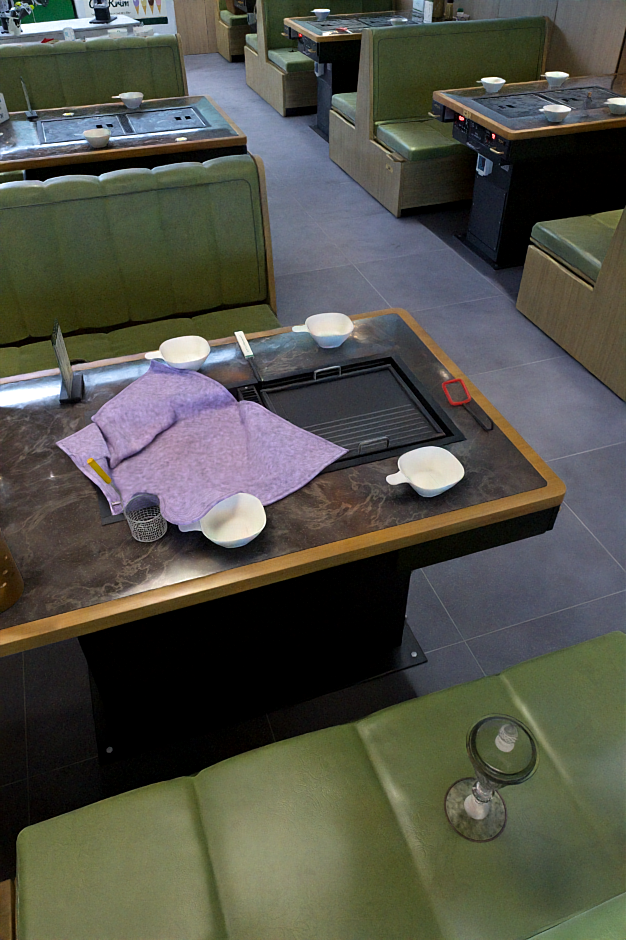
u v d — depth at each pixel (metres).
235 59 7.567
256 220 2.415
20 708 1.830
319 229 4.170
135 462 1.486
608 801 1.220
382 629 1.871
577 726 1.325
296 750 1.296
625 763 1.265
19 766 1.713
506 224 3.663
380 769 1.271
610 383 2.875
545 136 3.162
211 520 1.265
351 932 1.071
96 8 4.505
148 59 4.007
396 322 1.844
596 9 3.998
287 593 1.632
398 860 1.149
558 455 2.588
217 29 7.725
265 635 1.710
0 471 1.405
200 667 1.705
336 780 1.250
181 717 1.797
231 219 2.389
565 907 1.102
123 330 2.460
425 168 4.121
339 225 4.214
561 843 1.170
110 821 1.201
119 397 1.585
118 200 2.244
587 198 3.728
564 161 3.537
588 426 2.718
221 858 1.157
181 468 1.477
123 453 1.480
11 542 1.259
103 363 1.702
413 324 1.835
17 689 1.872
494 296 3.524
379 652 1.941
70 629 1.125
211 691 1.788
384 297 3.523
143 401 1.568
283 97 5.845
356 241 4.037
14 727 1.790
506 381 2.954
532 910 1.097
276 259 3.863
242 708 1.815
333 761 1.279
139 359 1.717
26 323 2.372
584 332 2.958
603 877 1.135
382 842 1.167
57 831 1.191
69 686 1.878
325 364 1.694
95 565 1.216
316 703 1.836
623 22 3.836
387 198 4.333
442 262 3.822
